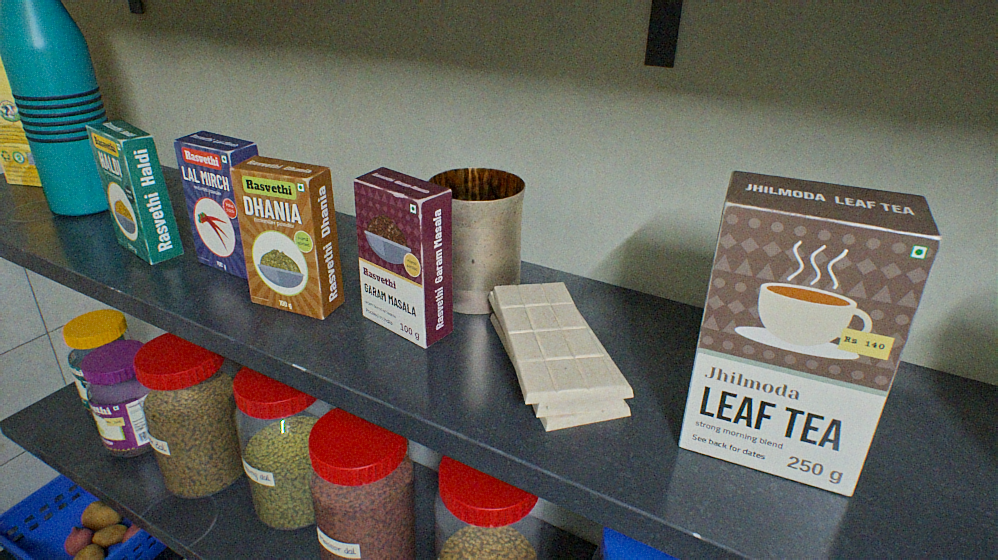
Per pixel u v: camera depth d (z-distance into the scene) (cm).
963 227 40.4
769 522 32.1
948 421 39.2
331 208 47.0
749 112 44.2
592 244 54.5
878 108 40.2
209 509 71.7
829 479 33.7
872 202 30.2
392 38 56.8
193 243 60.7
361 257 46.7
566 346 40.4
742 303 31.7
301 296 48.4
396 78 58.3
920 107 39.1
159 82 76.1
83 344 79.9
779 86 42.6
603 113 49.5
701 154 46.9
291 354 44.6
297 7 60.9
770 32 41.6
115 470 76.7
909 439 37.7
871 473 35.2
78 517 123.5
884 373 30.3
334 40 60.2
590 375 37.7
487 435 37.5
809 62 41.2
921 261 27.7
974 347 42.7
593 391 36.6
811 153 43.2
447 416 39.0
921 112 39.2
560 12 48.2
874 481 34.7
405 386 41.5
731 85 44.1
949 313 42.7
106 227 63.7
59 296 114.3
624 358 44.8
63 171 63.5
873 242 28.2
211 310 49.7
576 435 37.6
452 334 47.2
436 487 75.1
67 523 122.0
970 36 36.6
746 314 31.8
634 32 46.0
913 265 27.9
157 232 55.9
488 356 44.7
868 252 28.4
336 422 59.4
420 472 77.2
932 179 40.2
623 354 45.2
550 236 56.4
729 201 30.0
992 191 38.9
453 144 57.9
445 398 40.5
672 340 46.9
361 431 58.4
